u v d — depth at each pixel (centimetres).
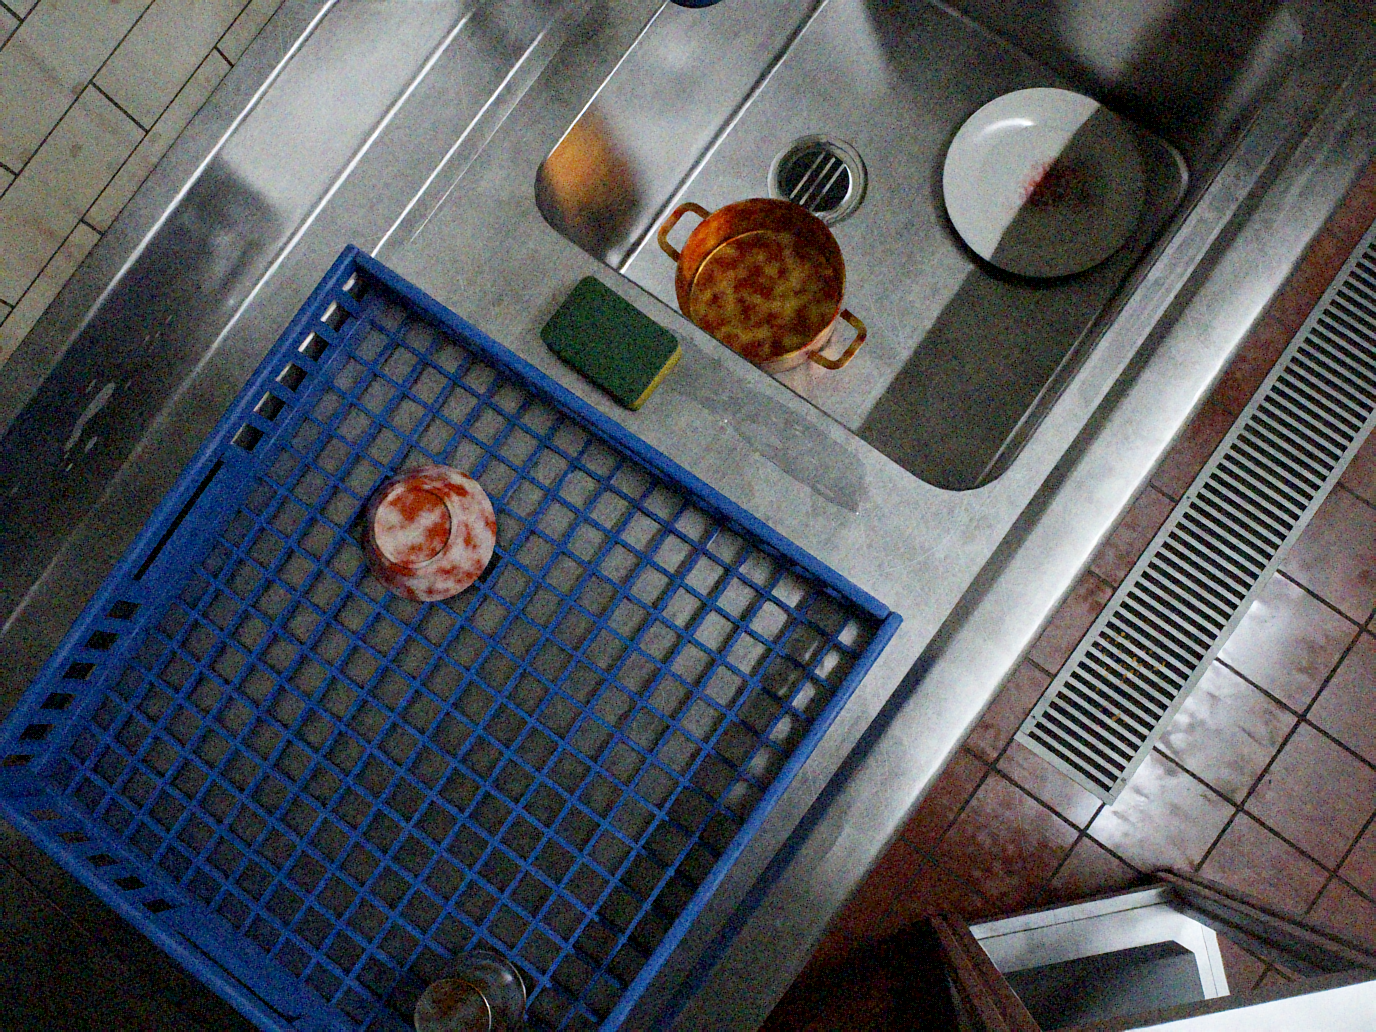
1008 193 135.2
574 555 105.2
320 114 103.1
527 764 103.3
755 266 136.9
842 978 182.9
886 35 139.1
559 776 104.2
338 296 103.2
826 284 135.9
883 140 137.6
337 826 105.3
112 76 86.3
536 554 106.7
